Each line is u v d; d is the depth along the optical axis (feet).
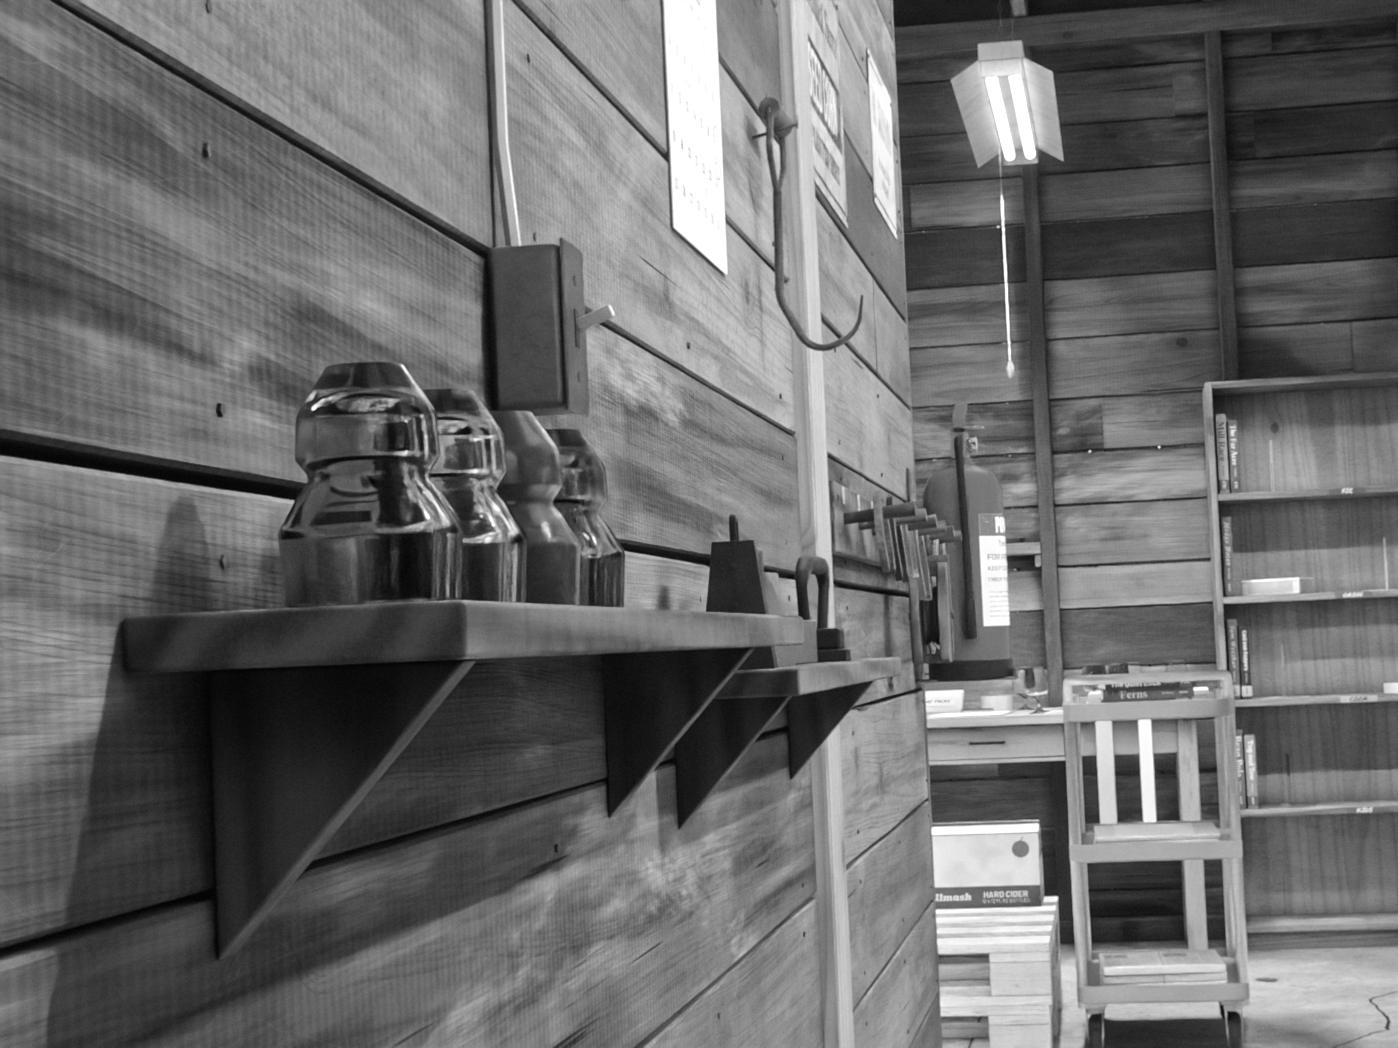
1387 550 26.317
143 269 3.281
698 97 7.855
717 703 6.886
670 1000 6.656
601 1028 5.804
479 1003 4.759
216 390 3.527
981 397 27.438
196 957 3.340
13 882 2.806
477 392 4.982
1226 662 26.214
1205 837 19.383
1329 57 26.961
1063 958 25.502
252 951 3.554
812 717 9.214
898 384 14.787
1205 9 26.867
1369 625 26.319
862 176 13.224
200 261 3.490
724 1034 7.497
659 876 6.593
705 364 7.804
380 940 4.161
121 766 3.122
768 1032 8.396
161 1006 3.212
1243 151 27.067
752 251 8.976
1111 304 27.245
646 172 6.953
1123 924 26.658
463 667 3.387
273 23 3.841
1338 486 26.423
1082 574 27.187
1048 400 27.011
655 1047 6.424
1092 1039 19.386
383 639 3.079
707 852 7.338
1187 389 27.078
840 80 12.265
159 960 3.213
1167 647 27.014
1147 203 27.214
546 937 5.317
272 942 3.638
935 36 27.332
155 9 3.361
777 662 7.084
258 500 3.667
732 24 8.730
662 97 7.279
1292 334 26.921
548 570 4.074
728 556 6.724
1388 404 26.371
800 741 9.218
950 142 27.594
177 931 3.278
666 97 7.348
